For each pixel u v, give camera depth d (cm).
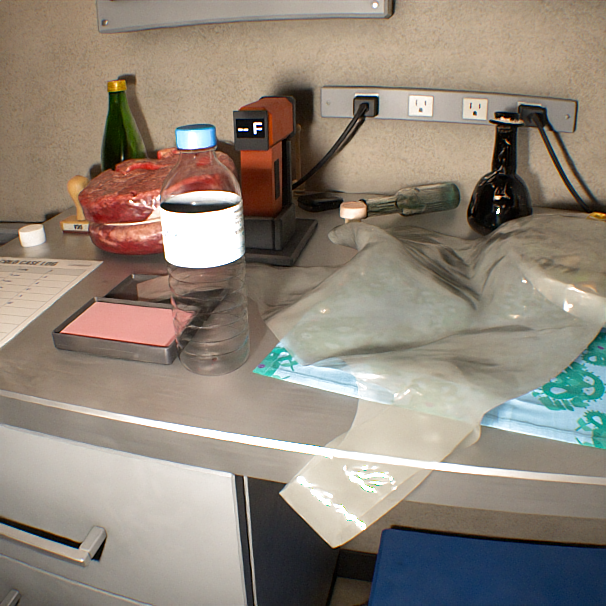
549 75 69.9
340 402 38.3
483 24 69.7
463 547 92.7
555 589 81.6
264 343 46.0
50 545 43.5
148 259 63.9
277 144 60.1
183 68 84.7
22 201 104.5
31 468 44.9
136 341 44.2
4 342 47.3
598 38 65.4
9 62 92.2
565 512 31.0
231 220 36.9
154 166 68.6
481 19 69.5
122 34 84.7
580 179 74.7
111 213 61.6
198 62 83.6
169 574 45.9
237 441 35.5
